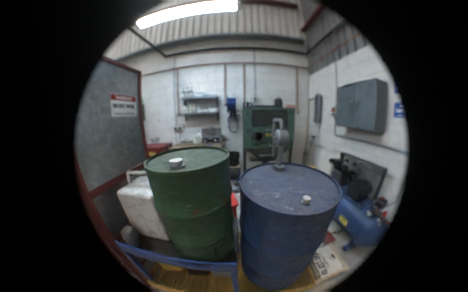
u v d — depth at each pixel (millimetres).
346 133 1495
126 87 680
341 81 1445
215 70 2308
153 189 386
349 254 816
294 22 2032
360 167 1101
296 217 394
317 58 1972
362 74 1045
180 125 2581
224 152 617
